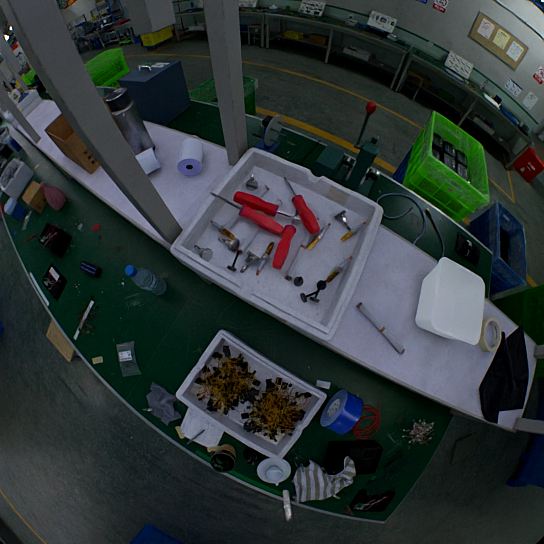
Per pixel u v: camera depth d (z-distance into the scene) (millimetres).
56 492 752
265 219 452
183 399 594
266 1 2470
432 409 652
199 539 830
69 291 789
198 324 772
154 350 732
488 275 852
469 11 999
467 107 2404
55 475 850
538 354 360
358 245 459
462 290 435
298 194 515
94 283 807
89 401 1222
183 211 520
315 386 683
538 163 1839
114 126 202
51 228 817
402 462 557
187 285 819
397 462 562
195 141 526
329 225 476
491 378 376
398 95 2612
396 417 653
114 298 790
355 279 407
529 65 943
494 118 2160
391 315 444
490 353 402
